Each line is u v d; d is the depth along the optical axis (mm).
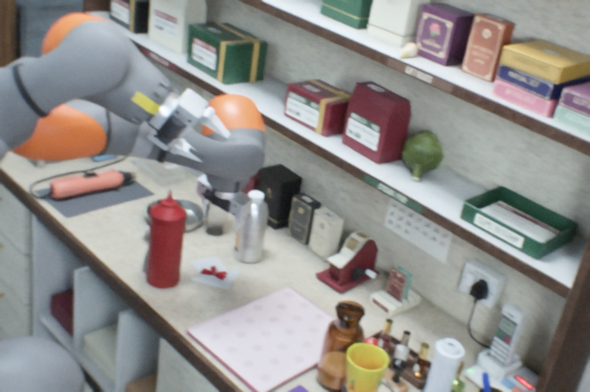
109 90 1198
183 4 2143
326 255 1972
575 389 1636
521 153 1631
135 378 1998
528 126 1370
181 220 1696
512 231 1472
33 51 3824
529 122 1367
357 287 1900
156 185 2200
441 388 1481
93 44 1161
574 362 1542
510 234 1476
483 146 1696
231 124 1530
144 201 2105
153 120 1264
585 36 1477
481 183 1720
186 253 1907
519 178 1647
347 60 1934
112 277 1771
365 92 1733
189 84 2441
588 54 1480
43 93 1154
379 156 1720
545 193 1609
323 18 1753
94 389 2464
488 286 1718
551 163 1585
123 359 1936
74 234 1898
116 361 1937
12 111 1161
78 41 1157
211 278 1826
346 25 1731
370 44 1619
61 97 1163
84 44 1157
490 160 1690
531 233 1522
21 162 2187
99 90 1178
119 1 2326
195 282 1802
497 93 1430
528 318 1704
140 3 2260
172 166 2215
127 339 1916
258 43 2043
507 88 1414
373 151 1730
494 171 1688
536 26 1546
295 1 1859
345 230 2066
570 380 1577
